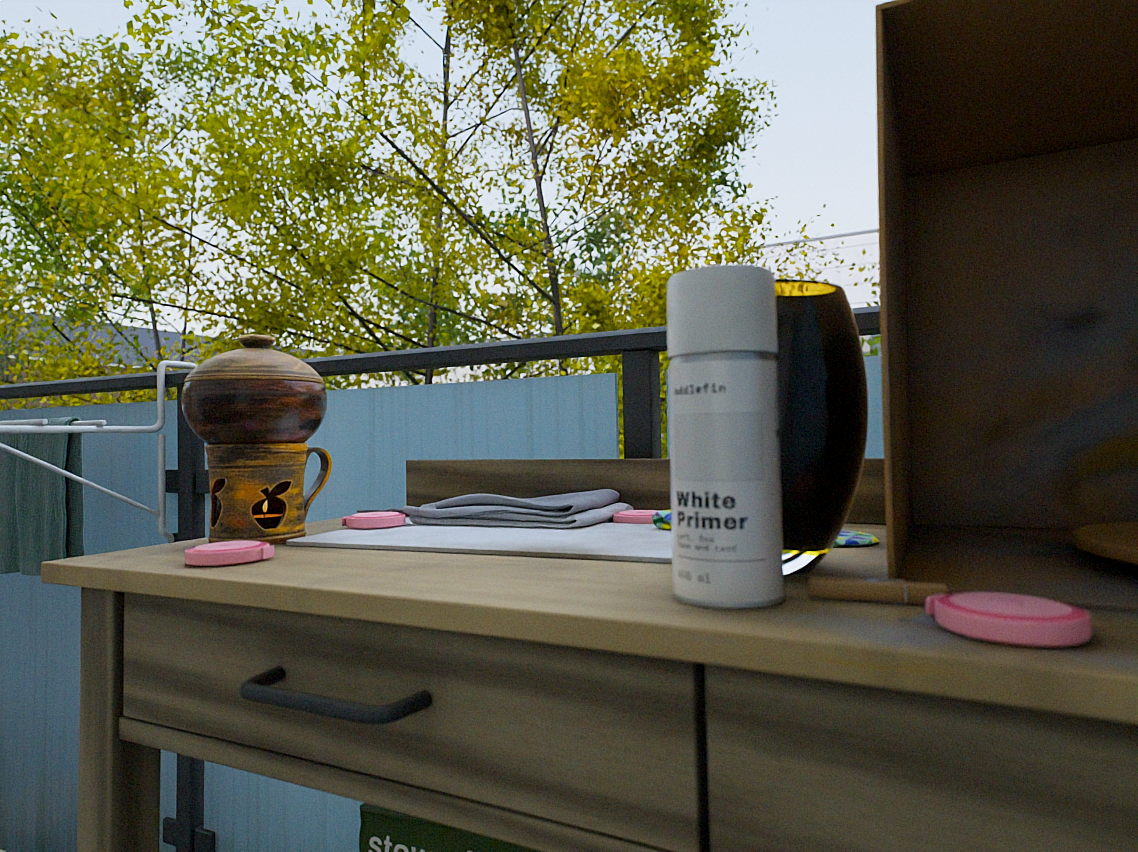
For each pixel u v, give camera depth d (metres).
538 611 0.412
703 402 0.412
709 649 0.366
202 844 1.329
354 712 0.450
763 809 0.379
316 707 0.464
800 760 0.371
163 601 0.598
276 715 0.538
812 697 0.368
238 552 0.589
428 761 0.474
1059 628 0.327
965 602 0.360
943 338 0.730
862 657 0.334
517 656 0.445
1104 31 0.485
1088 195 0.679
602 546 0.619
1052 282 0.690
